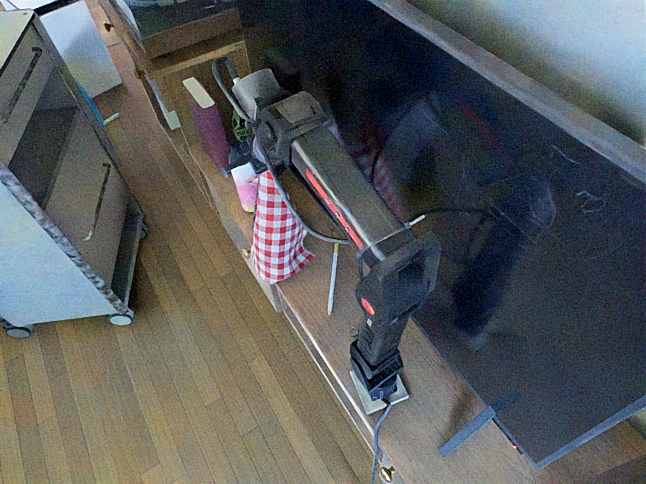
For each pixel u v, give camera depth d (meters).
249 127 0.613
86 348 1.512
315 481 1.239
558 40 0.621
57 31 2.085
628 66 0.556
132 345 1.511
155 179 1.990
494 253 0.550
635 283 0.392
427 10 0.814
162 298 1.617
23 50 1.092
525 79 0.414
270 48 0.882
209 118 1.091
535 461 0.706
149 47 1.152
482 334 0.668
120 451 1.309
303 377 1.418
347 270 1.036
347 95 0.694
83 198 1.295
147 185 1.969
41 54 1.169
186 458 1.290
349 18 0.591
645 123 0.570
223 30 1.227
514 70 0.424
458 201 0.566
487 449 0.794
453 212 0.587
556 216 0.435
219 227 1.806
